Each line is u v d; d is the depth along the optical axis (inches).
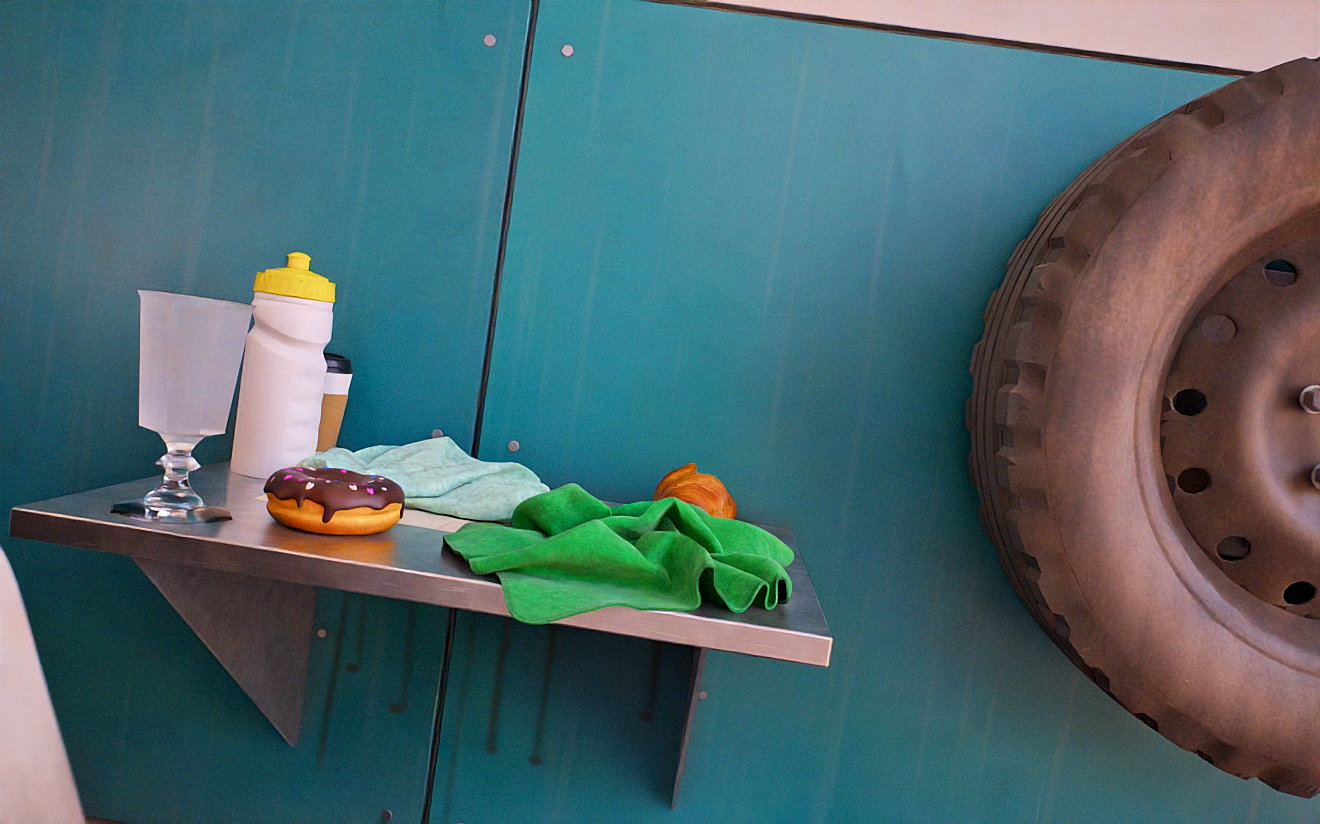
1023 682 43.95
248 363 38.02
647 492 44.52
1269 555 35.88
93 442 45.80
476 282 44.56
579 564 28.63
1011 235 43.23
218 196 45.04
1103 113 42.83
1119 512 34.67
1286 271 42.67
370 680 45.53
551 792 45.28
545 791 45.30
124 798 46.38
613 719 45.00
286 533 30.06
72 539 28.41
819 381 43.92
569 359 44.47
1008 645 43.92
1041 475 34.84
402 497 32.01
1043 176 43.06
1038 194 43.10
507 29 44.05
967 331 43.49
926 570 43.99
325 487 30.14
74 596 46.14
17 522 28.48
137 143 45.15
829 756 44.54
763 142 43.65
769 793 44.75
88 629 46.16
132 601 46.00
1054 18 42.78
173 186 45.14
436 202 44.52
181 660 45.98
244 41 44.70
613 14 43.78
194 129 44.98
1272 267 42.70
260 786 46.01
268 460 37.86
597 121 44.00
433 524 34.28
